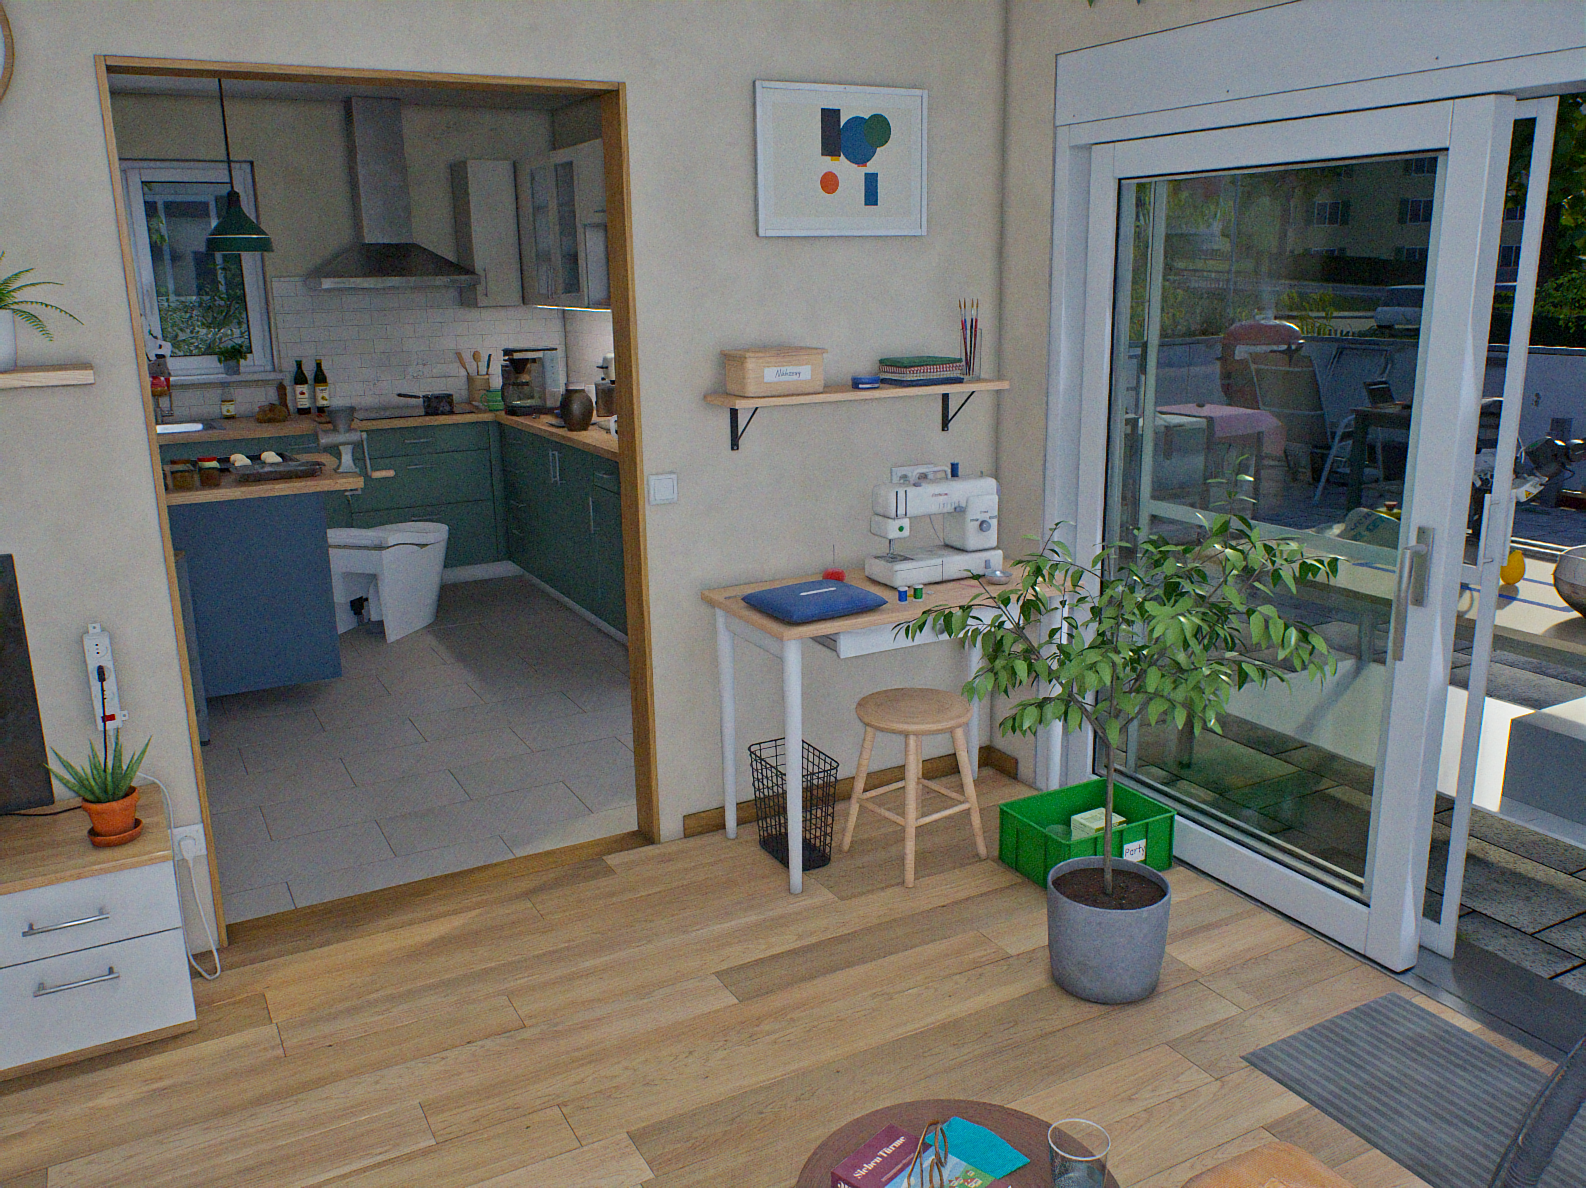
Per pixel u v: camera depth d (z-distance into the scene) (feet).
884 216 12.201
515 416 21.787
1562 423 27.665
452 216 23.361
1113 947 9.483
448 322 23.703
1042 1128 5.788
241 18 9.374
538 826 12.933
